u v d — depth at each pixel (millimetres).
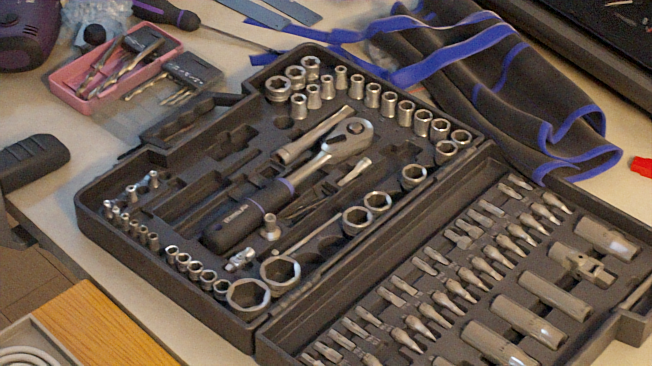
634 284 1267
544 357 1187
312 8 1650
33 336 1235
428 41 1496
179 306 1263
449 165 1350
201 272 1250
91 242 1329
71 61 1562
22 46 1483
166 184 1362
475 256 1276
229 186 1360
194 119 1456
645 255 1287
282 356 1160
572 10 1486
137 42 1559
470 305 1235
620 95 1519
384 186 1361
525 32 1613
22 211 1365
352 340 1201
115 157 1429
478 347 1193
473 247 1294
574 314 1222
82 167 1416
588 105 1396
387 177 1391
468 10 1538
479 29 1508
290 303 1207
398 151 1416
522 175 1376
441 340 1201
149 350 1227
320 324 1231
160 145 1391
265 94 1478
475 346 1195
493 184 1382
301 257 1289
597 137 1405
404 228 1315
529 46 1468
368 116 1449
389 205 1308
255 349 1209
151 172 1354
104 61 1531
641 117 1488
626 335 1216
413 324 1212
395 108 1447
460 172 1359
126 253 1281
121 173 1359
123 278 1291
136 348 1228
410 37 1522
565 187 1340
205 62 1528
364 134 1403
